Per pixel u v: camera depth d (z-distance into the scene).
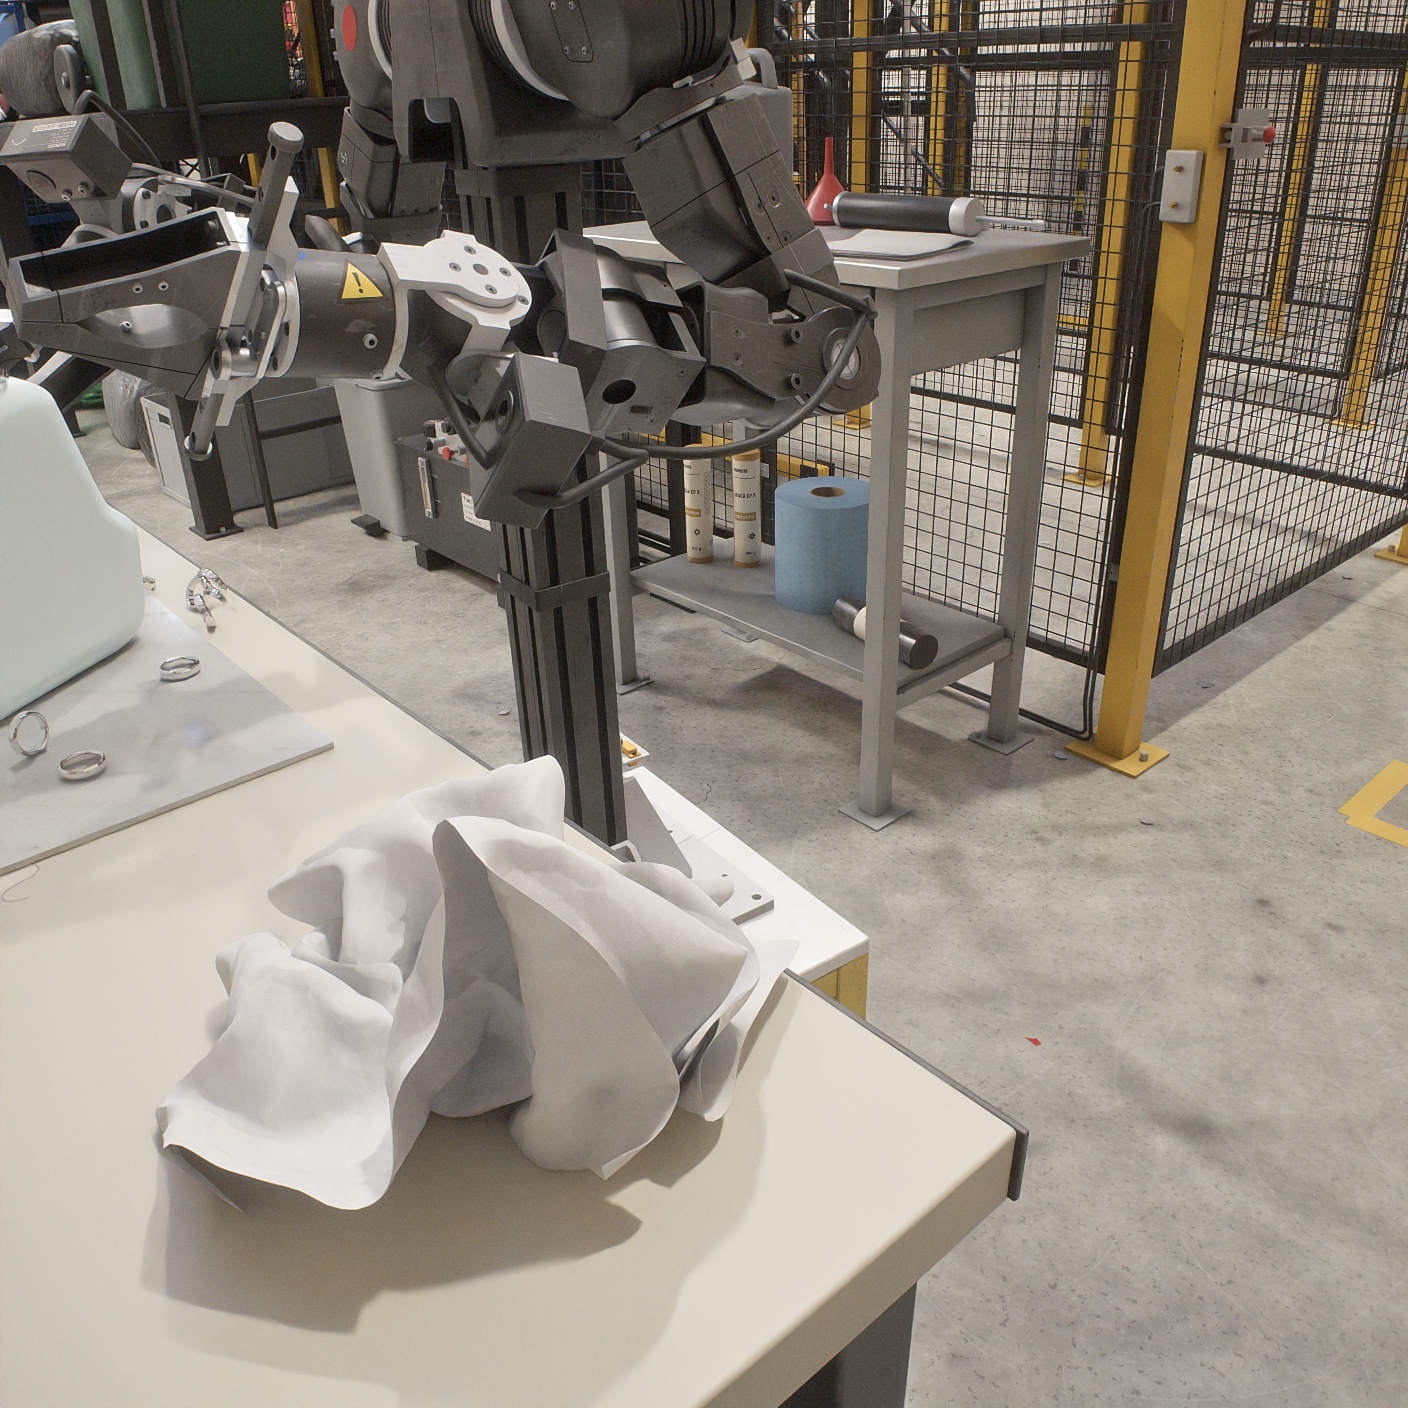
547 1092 0.291
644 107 0.611
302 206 4.064
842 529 2.115
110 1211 0.313
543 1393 0.266
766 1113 0.339
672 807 1.201
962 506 3.455
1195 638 2.208
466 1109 0.336
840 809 2.043
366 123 0.863
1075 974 1.656
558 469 0.537
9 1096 0.351
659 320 0.628
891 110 6.710
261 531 3.469
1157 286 1.796
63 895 0.442
